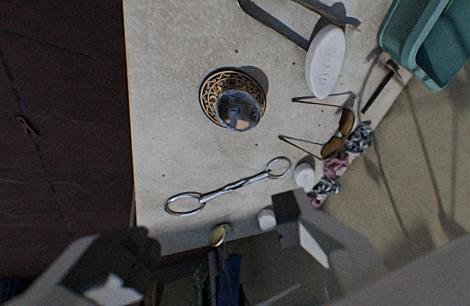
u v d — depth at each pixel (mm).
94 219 1028
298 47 231
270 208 485
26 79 597
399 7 259
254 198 420
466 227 333
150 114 212
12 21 519
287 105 298
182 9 170
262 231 550
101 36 616
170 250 393
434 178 378
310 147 399
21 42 548
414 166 411
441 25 329
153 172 259
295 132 347
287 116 312
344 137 379
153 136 229
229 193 367
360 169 528
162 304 1466
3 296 946
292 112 312
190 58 196
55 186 832
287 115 311
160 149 243
